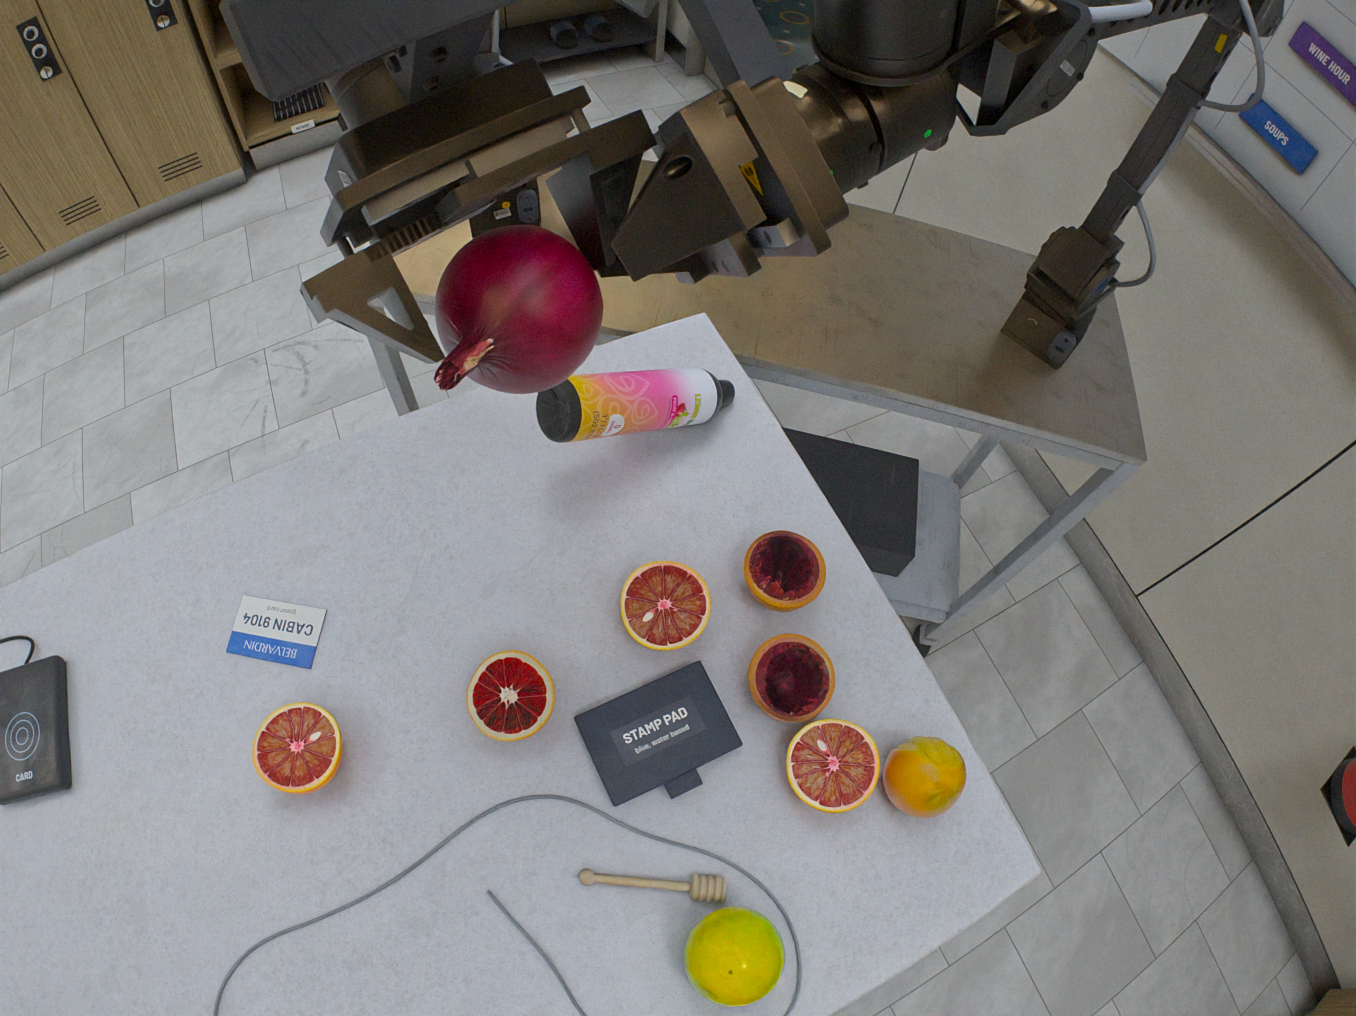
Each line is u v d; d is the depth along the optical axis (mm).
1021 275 976
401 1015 451
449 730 554
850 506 1368
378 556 616
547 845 520
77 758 504
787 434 1432
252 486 637
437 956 474
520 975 474
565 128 257
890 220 1002
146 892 465
